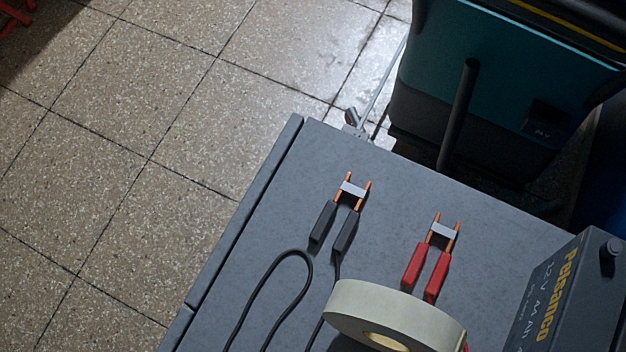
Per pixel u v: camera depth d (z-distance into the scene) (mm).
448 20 1101
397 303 537
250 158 1731
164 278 1590
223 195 1686
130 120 1784
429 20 1128
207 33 1911
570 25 755
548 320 539
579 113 1138
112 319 1543
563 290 536
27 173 1716
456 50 1167
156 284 1583
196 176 1710
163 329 1534
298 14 1940
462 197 739
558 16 689
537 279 652
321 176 751
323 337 671
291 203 737
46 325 1532
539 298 607
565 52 1013
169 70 1855
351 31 1911
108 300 1564
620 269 524
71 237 1635
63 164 1727
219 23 1927
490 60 1142
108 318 1544
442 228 707
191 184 1700
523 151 1376
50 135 1767
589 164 1604
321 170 754
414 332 528
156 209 1670
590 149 1653
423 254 693
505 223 724
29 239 1632
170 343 671
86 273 1594
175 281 1587
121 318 1545
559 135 1144
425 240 702
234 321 679
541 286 621
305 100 1808
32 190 1693
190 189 1694
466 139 1455
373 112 1791
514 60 1105
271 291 693
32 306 1553
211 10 1950
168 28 1922
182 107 1801
